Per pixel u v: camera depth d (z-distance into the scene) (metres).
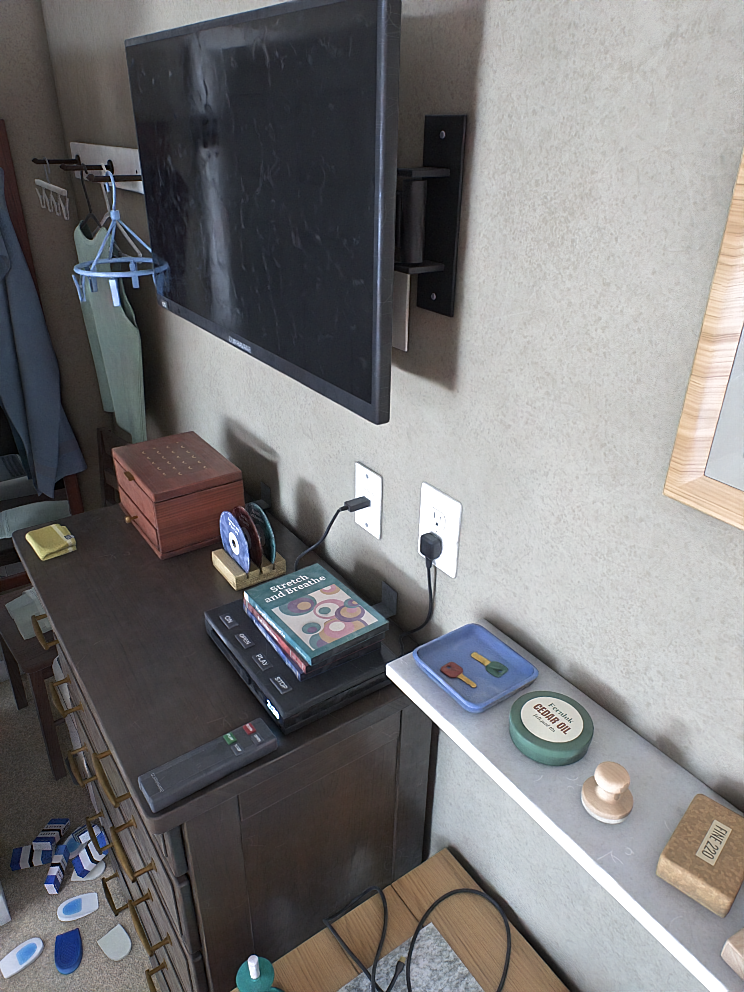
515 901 1.110
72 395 2.354
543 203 0.715
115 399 1.974
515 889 1.100
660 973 0.874
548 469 0.806
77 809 2.131
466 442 0.914
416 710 1.098
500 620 0.953
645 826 0.692
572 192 0.683
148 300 1.810
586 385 0.730
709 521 0.655
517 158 0.727
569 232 0.698
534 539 0.856
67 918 1.831
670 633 0.725
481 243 0.800
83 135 1.895
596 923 0.954
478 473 0.910
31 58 1.932
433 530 1.019
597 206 0.665
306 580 1.110
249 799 0.953
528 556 0.873
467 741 0.785
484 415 0.872
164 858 1.002
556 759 0.749
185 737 0.939
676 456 0.643
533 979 1.034
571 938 1.011
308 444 1.283
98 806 1.679
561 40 0.650
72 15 1.718
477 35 0.728
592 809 0.696
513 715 0.785
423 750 1.156
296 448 1.328
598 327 0.700
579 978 1.021
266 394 1.375
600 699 0.835
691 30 0.555
